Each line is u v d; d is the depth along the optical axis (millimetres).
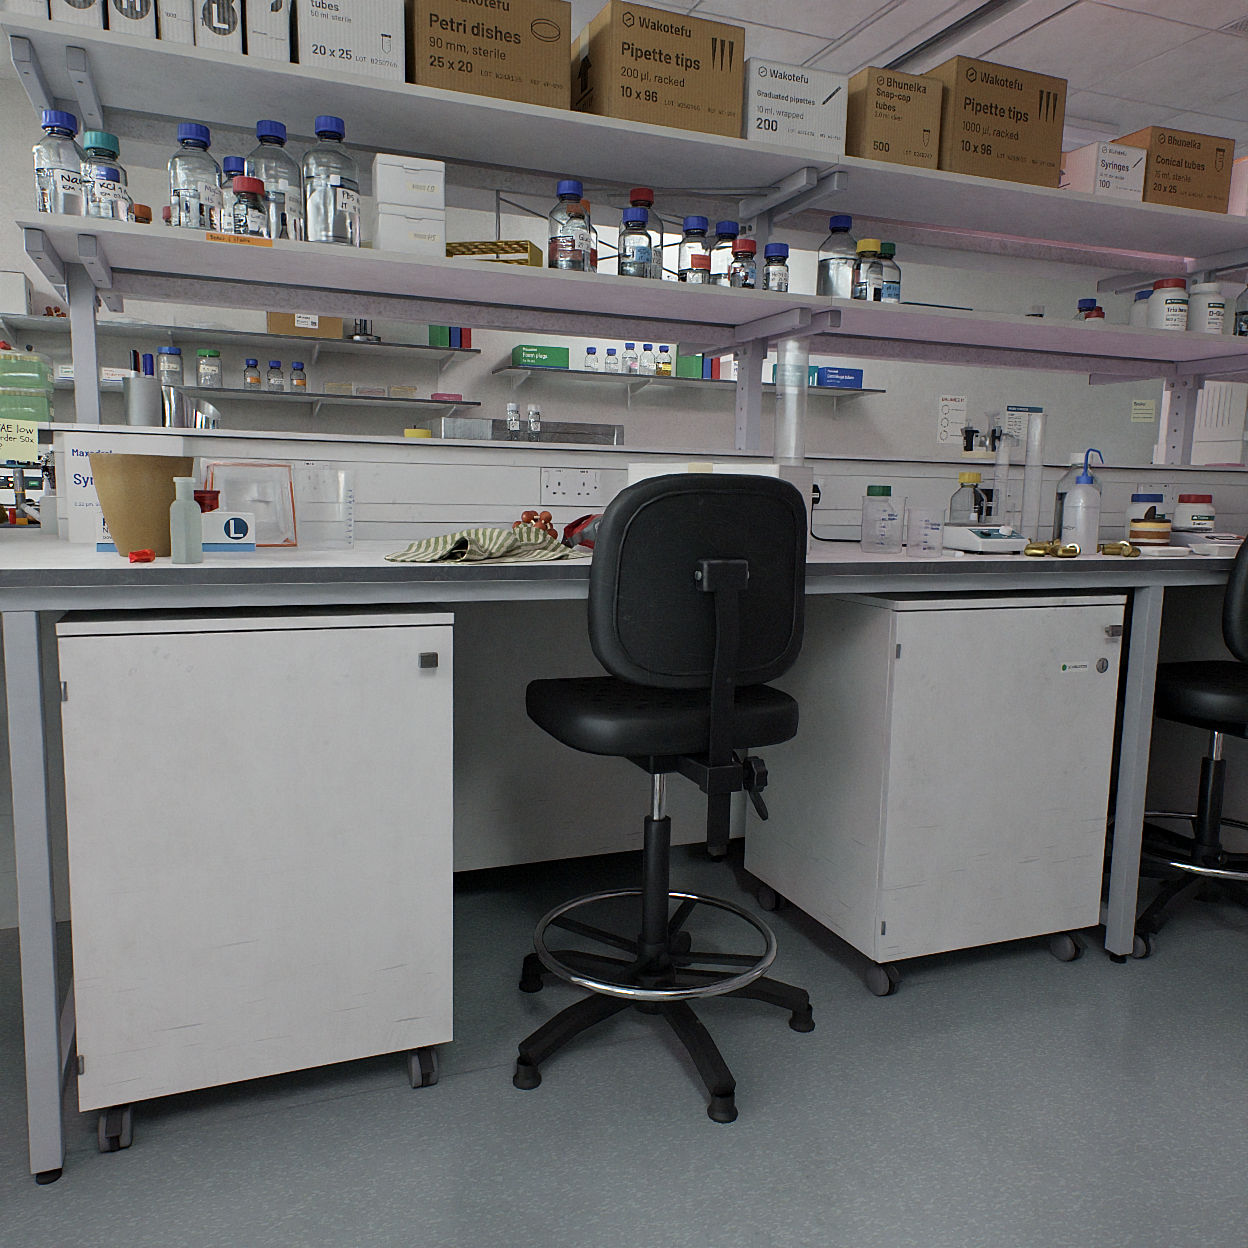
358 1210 1475
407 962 1704
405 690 1643
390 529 2289
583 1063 1854
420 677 1649
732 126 2153
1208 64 4085
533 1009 2041
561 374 5311
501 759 2437
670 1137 1650
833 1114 1721
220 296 2139
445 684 1666
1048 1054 1923
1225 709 2215
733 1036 1956
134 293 2081
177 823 1542
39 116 1960
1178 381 3166
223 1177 1541
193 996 1583
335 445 2222
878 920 2070
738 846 2997
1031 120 2427
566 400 5583
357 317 2571
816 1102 1753
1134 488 3090
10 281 4305
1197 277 3100
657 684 1654
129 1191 1510
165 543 1628
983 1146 1648
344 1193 1509
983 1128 1694
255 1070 1634
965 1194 1536
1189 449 3176
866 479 2737
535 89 1993
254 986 1616
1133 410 7085
